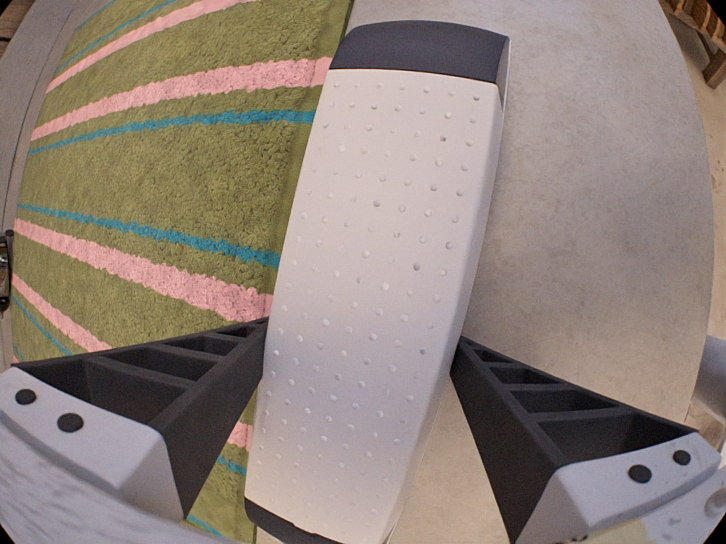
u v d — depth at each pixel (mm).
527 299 108
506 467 53
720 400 218
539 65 105
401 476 79
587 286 101
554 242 105
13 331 242
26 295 220
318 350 85
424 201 77
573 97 101
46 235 202
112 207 166
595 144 99
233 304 138
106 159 171
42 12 204
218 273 140
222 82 142
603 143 98
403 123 79
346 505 82
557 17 101
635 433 50
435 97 76
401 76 79
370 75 81
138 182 159
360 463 81
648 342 93
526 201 108
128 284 160
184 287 146
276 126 133
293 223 88
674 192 89
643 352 93
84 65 200
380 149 80
